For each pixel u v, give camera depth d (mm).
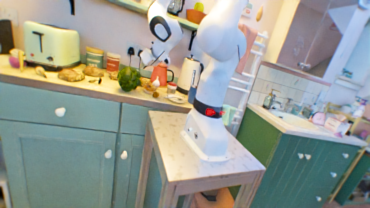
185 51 1219
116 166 904
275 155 1170
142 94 841
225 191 1617
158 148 486
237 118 1467
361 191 2046
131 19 1064
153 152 913
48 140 754
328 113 1838
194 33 1188
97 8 1002
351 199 1962
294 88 1586
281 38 1225
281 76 1494
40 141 747
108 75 957
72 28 1008
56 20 976
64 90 687
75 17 992
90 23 1021
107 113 764
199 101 532
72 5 964
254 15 1243
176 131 596
